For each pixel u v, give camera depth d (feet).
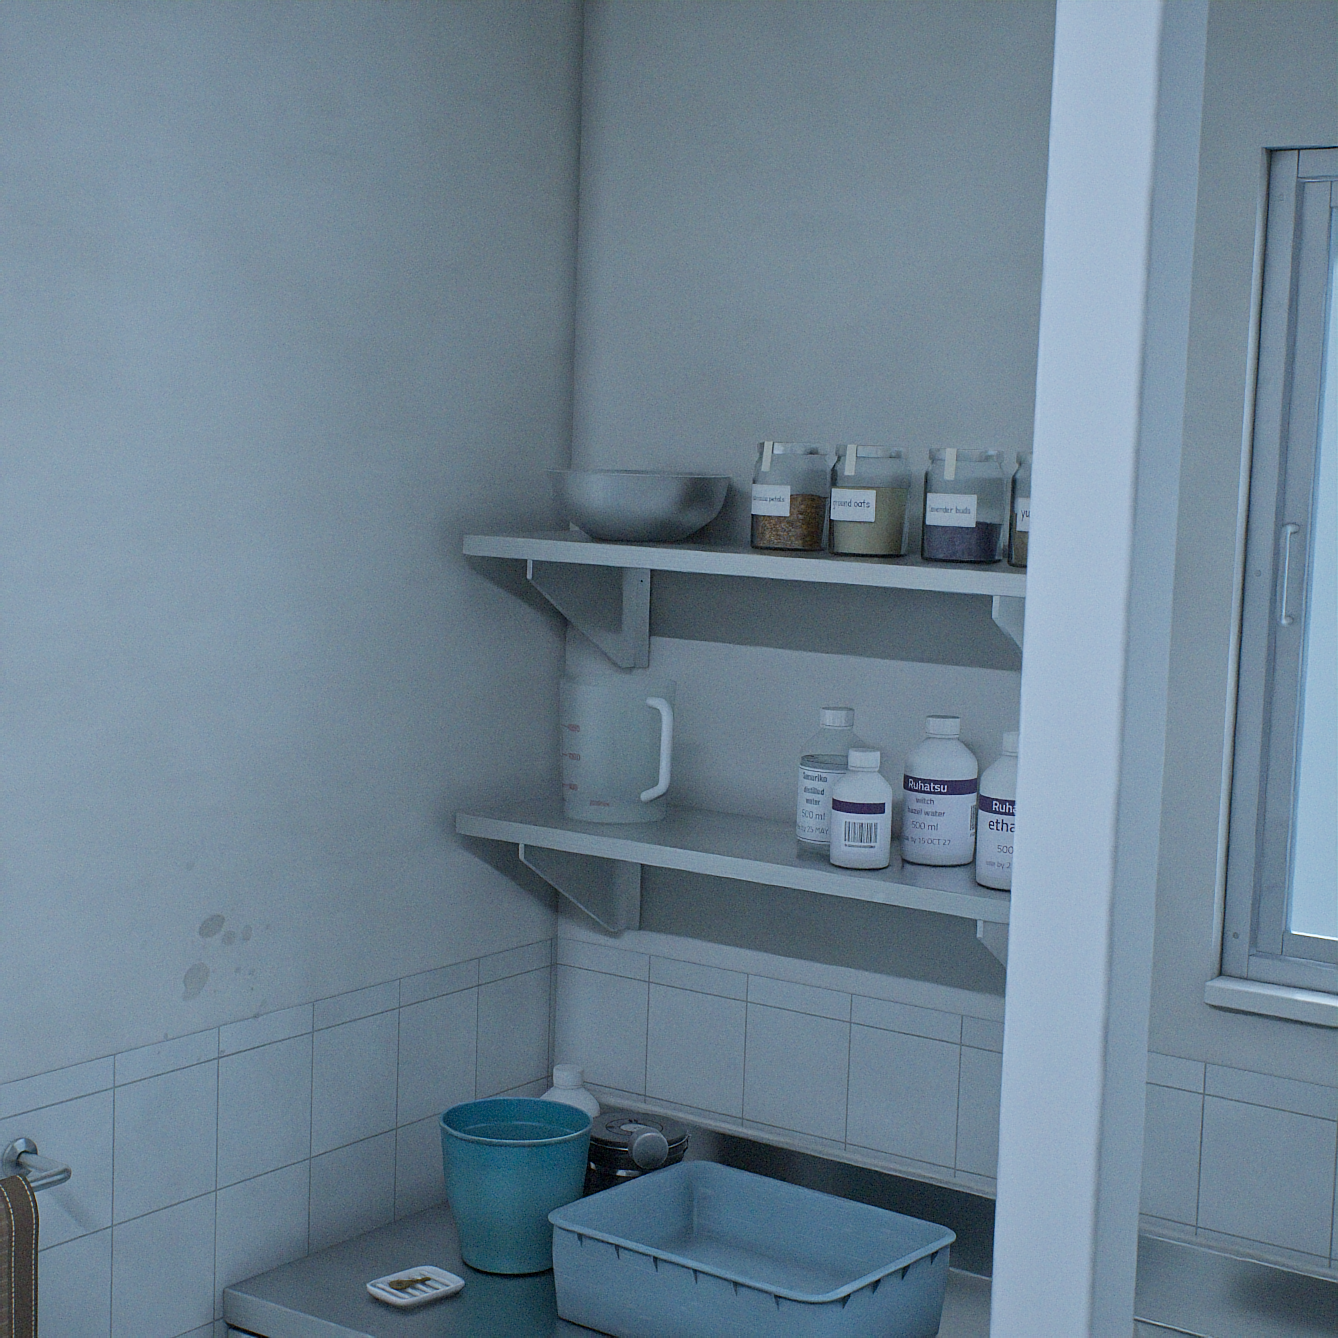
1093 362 2.651
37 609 7.677
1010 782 8.119
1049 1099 2.747
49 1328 7.993
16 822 7.685
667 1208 8.965
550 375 9.783
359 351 8.821
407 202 8.967
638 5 9.597
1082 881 2.703
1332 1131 8.241
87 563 7.832
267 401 8.449
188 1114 8.436
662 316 9.634
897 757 9.142
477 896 9.693
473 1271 8.900
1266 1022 8.357
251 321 8.350
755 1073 9.620
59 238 7.619
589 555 8.901
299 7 8.410
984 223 8.772
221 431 8.277
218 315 8.217
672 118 9.539
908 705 9.098
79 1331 8.106
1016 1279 2.788
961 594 8.933
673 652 9.718
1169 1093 8.581
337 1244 9.141
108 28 7.710
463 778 9.549
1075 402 2.667
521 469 9.680
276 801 8.670
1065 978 2.724
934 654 9.018
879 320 9.055
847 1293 7.797
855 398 9.140
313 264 8.580
